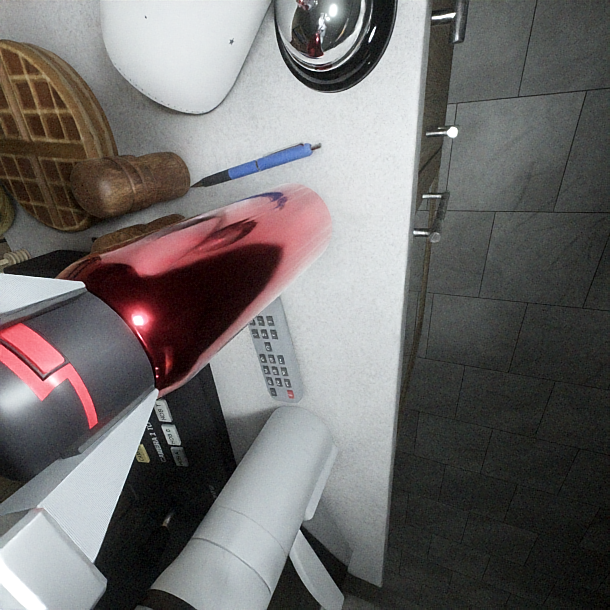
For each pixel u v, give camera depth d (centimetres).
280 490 33.6
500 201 101.5
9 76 30.6
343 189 27.4
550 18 80.1
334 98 24.5
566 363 116.3
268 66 25.2
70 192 34.9
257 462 35.8
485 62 88.2
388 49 21.9
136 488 59.9
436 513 180.0
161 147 32.3
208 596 25.3
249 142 28.6
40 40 32.0
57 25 30.6
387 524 49.1
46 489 8.2
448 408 144.8
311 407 41.5
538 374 122.1
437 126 65.4
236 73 22.9
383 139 24.5
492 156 97.1
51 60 30.1
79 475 8.5
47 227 45.4
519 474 146.4
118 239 28.3
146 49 19.4
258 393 44.3
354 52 21.1
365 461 42.3
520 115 90.5
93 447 9.4
